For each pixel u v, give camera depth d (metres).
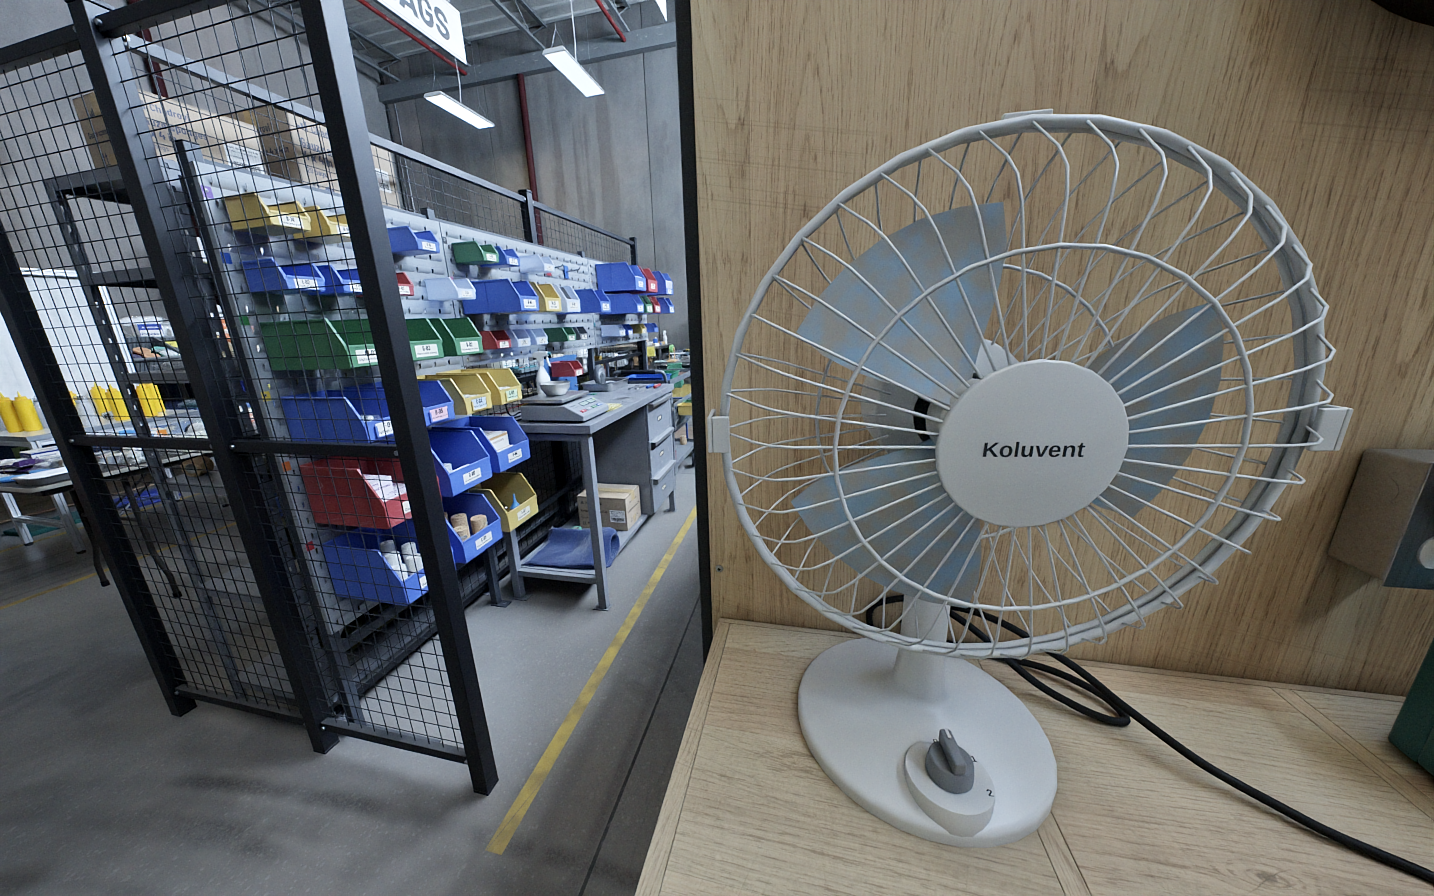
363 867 1.149
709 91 0.434
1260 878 0.297
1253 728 0.402
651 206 7.987
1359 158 0.342
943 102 0.394
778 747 0.406
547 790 1.324
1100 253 0.395
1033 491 0.244
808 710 0.424
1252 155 0.356
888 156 0.414
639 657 1.839
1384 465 0.371
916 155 0.247
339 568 1.386
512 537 2.185
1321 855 0.308
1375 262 0.355
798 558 0.540
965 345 0.295
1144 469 0.298
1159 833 0.326
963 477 0.248
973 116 0.391
